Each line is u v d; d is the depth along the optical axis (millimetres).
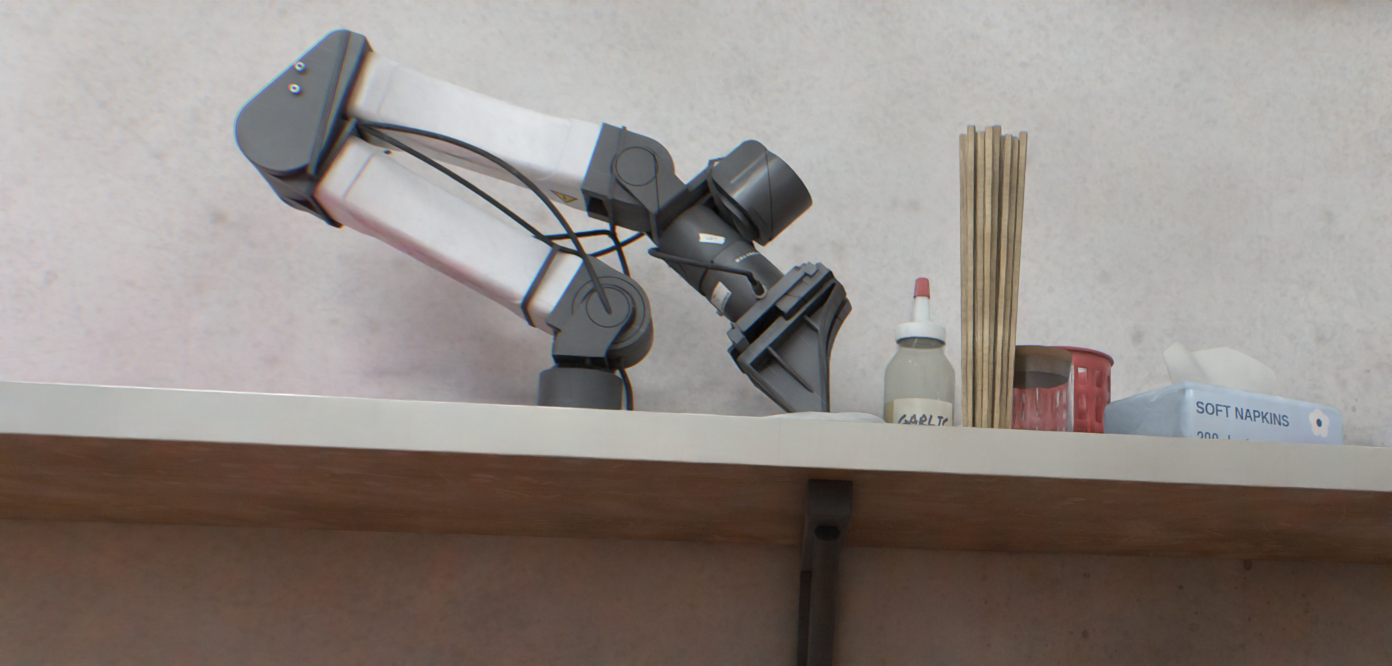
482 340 1295
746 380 1334
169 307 1251
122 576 1212
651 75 1361
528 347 1302
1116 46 1453
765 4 1392
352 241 1288
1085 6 1453
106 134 1263
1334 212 1470
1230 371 1190
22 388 849
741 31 1383
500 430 895
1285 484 985
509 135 1149
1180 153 1448
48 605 1199
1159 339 1414
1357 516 1119
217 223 1269
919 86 1408
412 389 1278
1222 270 1437
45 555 1204
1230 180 1454
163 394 862
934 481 984
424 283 1294
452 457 915
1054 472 956
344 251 1285
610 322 1127
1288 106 1478
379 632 1243
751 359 1141
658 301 1330
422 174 1308
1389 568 1422
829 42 1398
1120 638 1362
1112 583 1368
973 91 1418
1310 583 1405
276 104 1093
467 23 1336
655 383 1318
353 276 1283
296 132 1093
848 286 1365
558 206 1326
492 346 1296
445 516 1160
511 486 1019
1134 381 1403
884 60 1405
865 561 1328
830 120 1386
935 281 1381
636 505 1097
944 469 943
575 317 1122
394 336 1282
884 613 1324
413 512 1141
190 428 862
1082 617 1358
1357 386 1445
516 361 1298
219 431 865
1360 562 1402
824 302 1169
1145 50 1458
